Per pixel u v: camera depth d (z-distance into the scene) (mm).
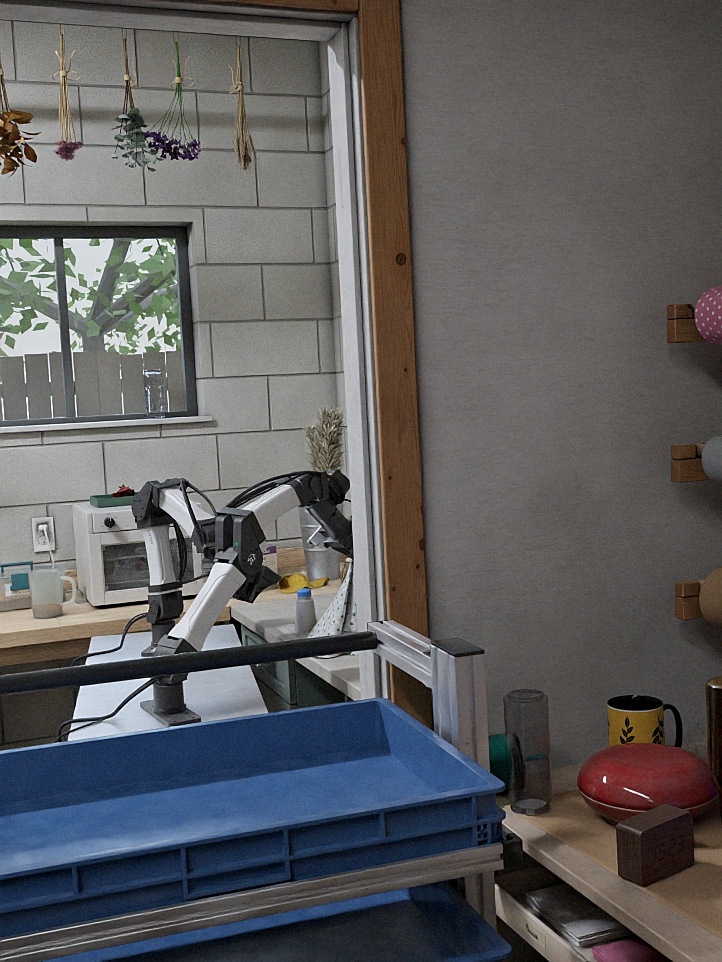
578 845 1508
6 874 1038
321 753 1537
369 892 1144
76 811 1366
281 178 4016
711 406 1951
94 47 3760
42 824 1329
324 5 1647
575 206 1833
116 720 2302
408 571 1745
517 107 1785
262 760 1511
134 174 3830
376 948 1364
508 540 1822
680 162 1901
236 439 4009
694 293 1926
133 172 3828
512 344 1805
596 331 1860
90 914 1075
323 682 2956
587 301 1851
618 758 1587
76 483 3817
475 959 1201
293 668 2926
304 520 3740
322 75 4027
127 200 3826
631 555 1909
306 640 1596
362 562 1786
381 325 1706
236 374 3996
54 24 3710
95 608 3456
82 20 1635
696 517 1953
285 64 3998
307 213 4058
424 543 1768
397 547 1736
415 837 1179
